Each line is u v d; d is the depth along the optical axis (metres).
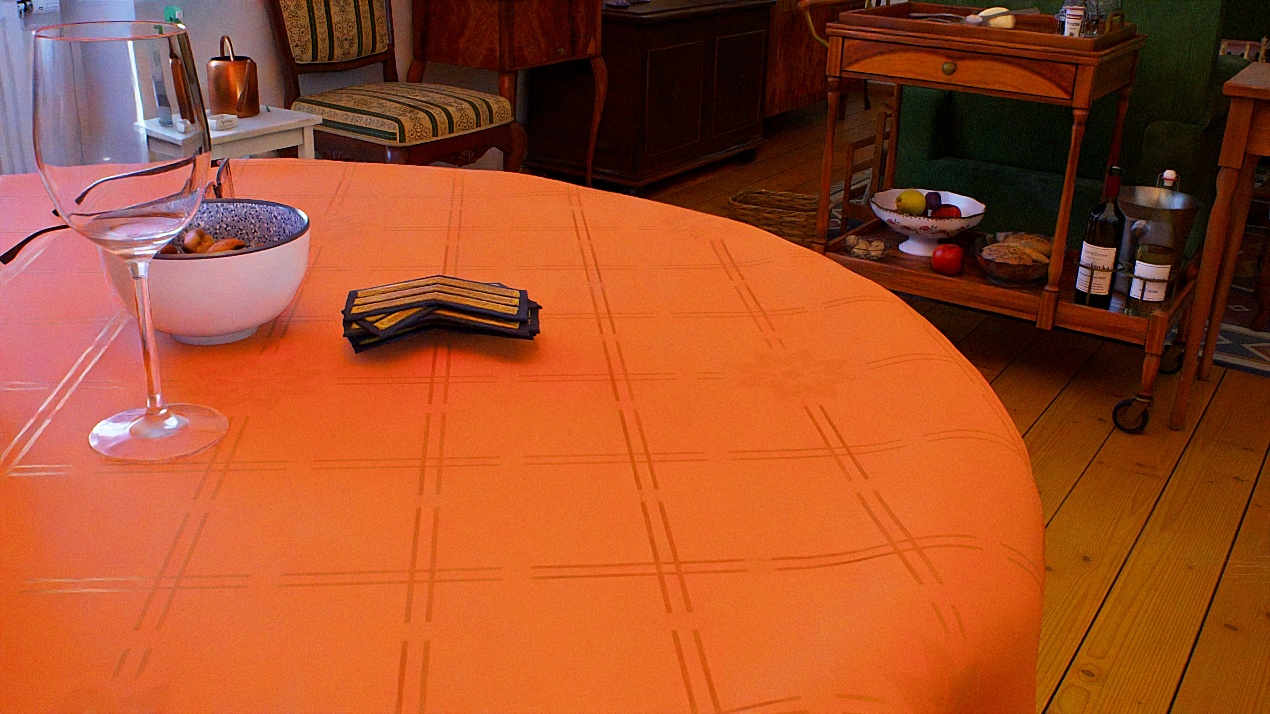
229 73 2.656
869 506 0.570
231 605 0.481
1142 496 2.213
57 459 0.592
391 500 0.566
